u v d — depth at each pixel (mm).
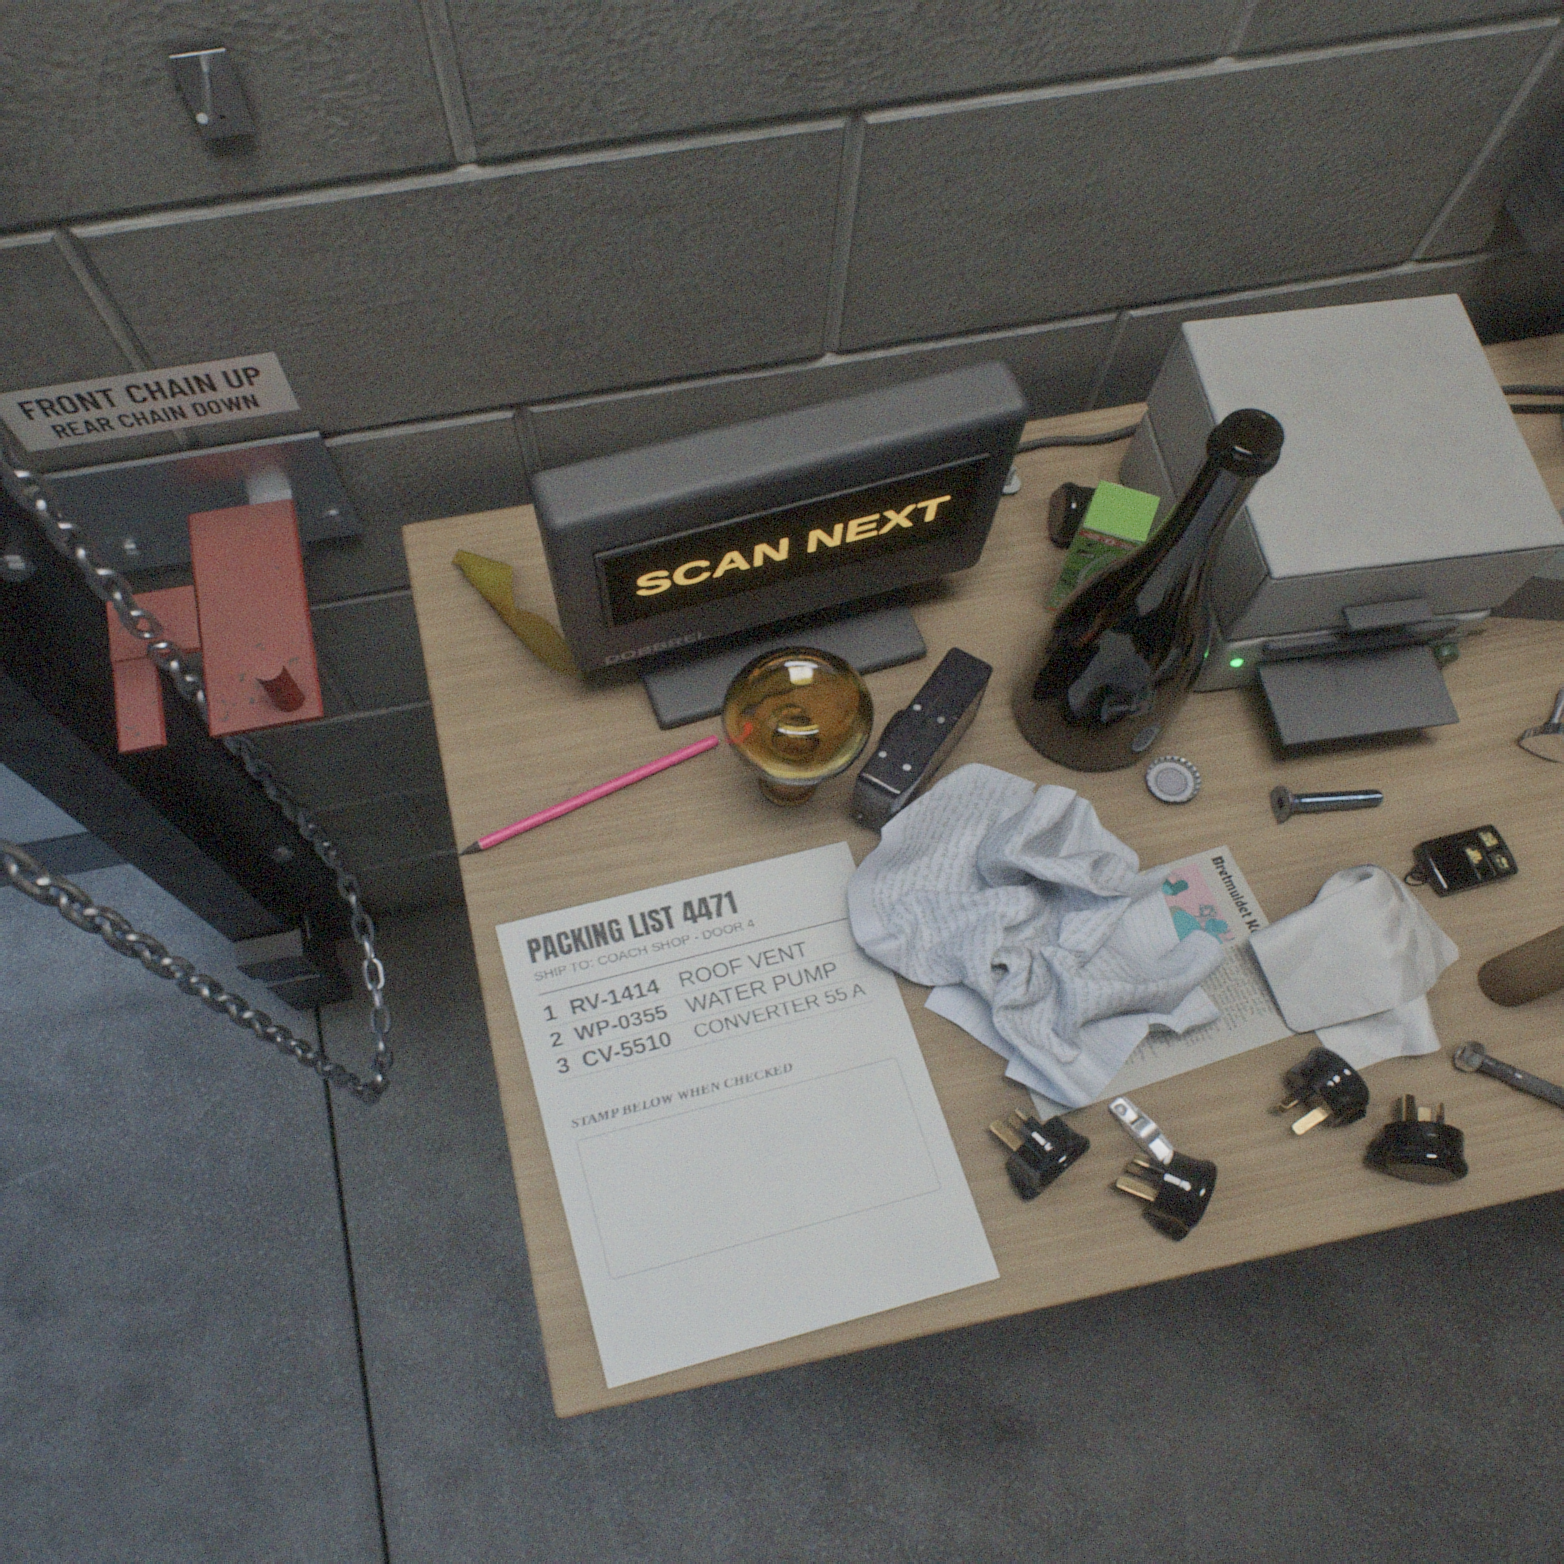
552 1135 795
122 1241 1665
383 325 818
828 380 956
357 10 630
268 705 860
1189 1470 1588
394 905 1788
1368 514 786
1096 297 934
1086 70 751
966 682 840
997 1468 1586
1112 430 995
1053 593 913
